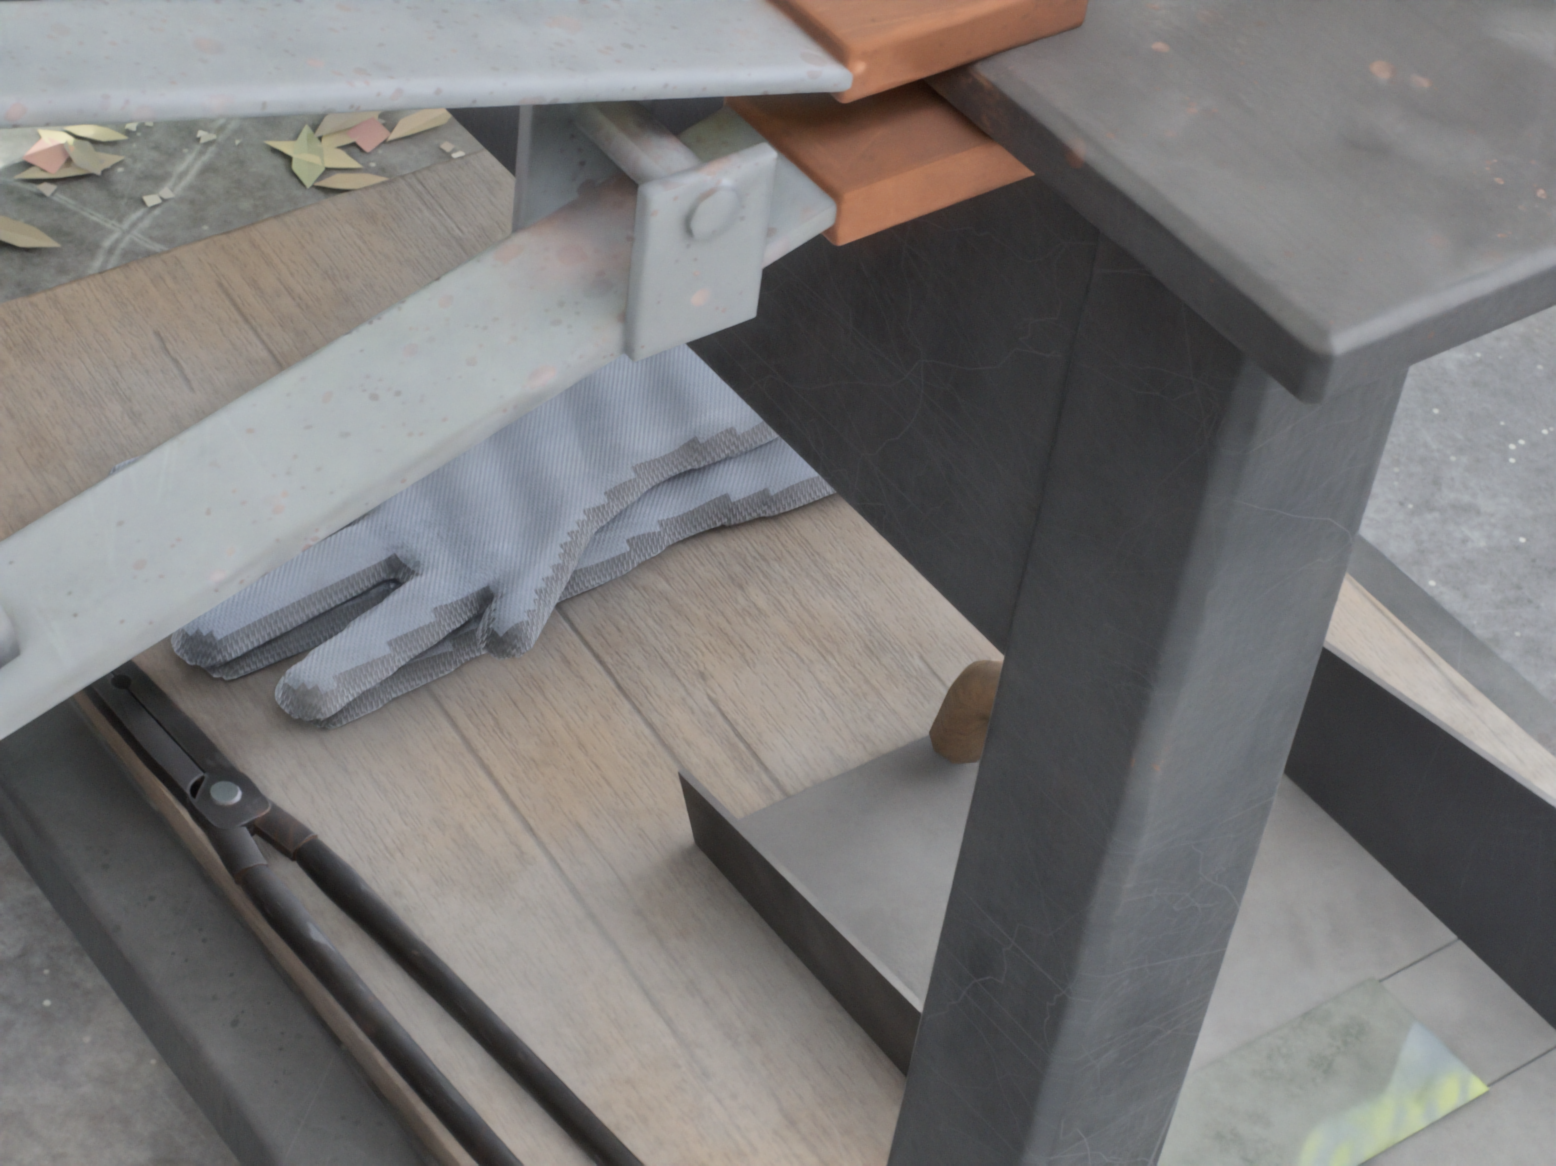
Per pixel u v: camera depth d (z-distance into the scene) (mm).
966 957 656
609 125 459
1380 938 1120
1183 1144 1047
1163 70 476
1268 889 1130
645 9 450
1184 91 472
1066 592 589
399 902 1088
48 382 1250
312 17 417
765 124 478
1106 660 586
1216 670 580
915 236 598
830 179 470
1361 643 1227
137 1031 1265
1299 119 471
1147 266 458
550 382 457
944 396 608
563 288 466
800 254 630
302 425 458
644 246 449
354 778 1125
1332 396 443
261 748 1130
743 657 1186
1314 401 442
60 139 1648
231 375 1264
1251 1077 1069
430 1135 1032
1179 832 609
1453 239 455
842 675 1185
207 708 1140
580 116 463
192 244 1317
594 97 431
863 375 627
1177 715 581
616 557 1198
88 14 398
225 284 1301
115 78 388
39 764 1140
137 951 1087
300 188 1644
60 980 1279
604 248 470
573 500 1184
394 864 1100
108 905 1100
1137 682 581
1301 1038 1083
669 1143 1031
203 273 1305
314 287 1306
